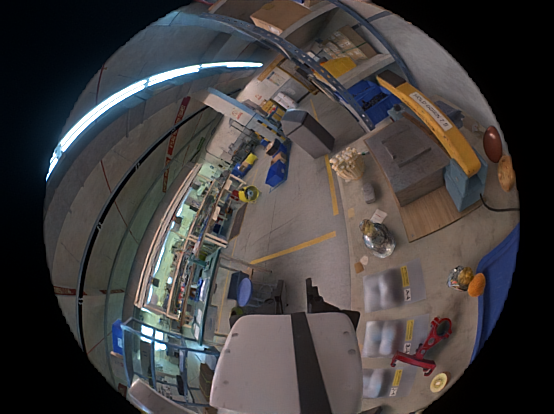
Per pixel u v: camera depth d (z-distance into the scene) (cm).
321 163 213.9
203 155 886.6
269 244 230.3
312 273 143.3
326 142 197.0
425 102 14.5
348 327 8.8
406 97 18.1
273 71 448.5
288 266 175.4
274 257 205.5
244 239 318.5
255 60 396.1
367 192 42.6
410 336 17.0
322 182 193.3
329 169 192.5
